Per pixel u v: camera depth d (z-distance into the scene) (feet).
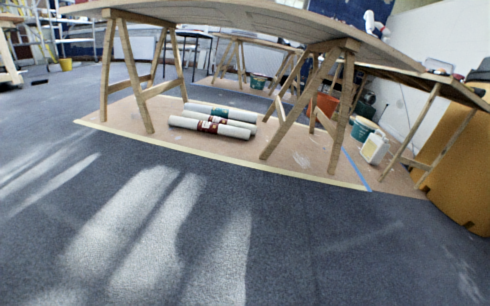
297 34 2.686
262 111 5.452
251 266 1.454
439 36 4.389
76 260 1.006
